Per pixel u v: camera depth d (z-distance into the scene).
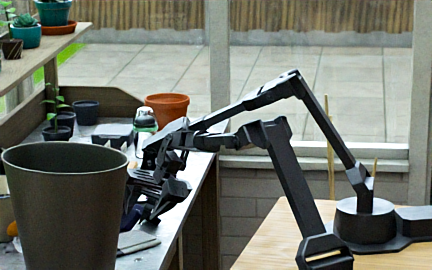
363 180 2.432
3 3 2.987
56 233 2.205
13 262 2.452
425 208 2.555
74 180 2.153
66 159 2.365
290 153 2.109
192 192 2.893
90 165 2.350
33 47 3.152
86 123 3.515
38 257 2.245
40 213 2.200
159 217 2.716
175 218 2.708
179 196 2.370
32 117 3.452
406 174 3.611
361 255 2.421
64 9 3.336
